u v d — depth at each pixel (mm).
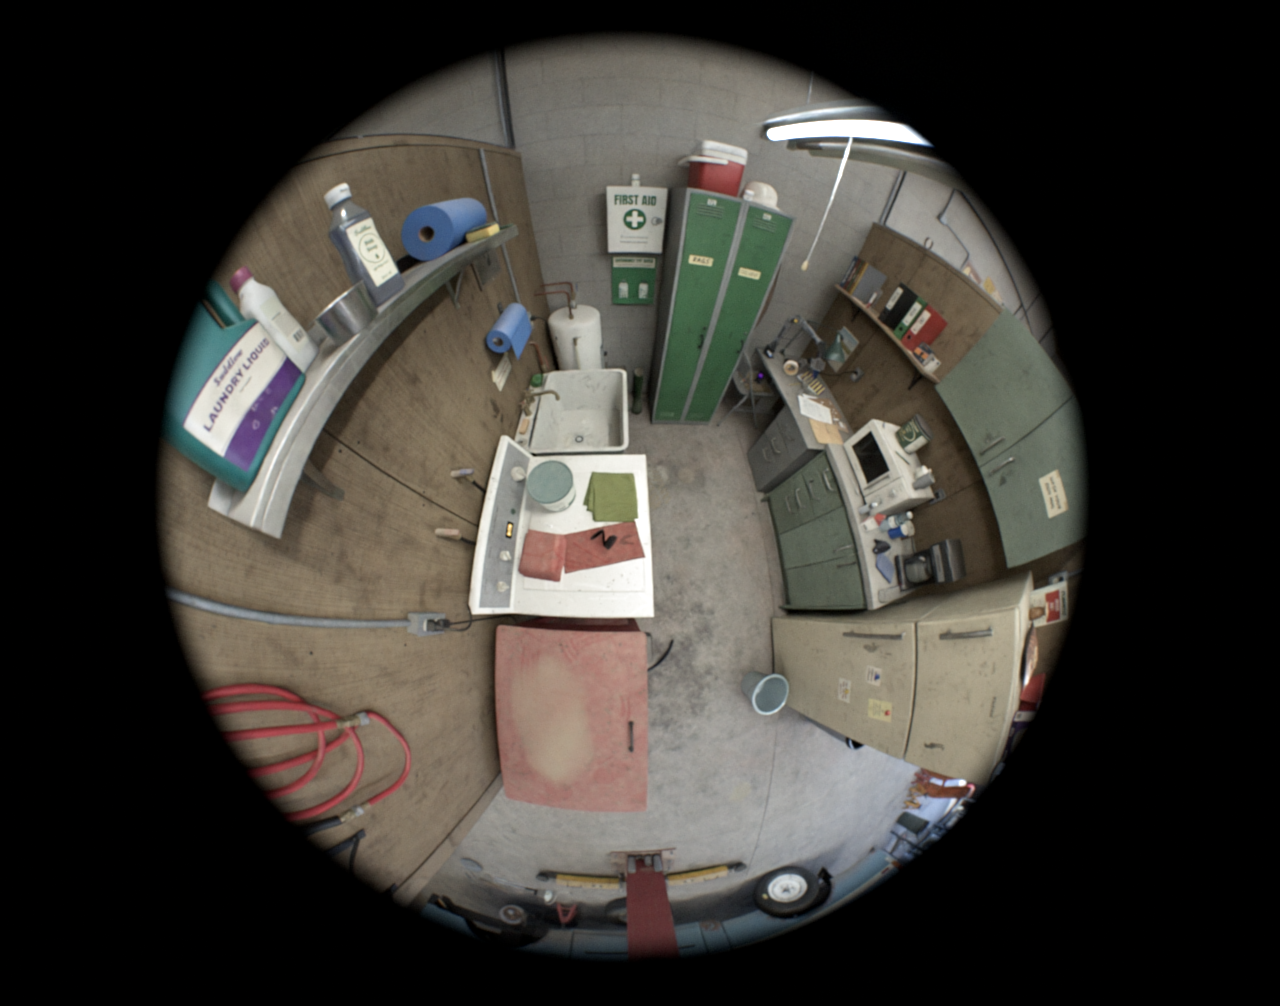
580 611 763
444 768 341
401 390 428
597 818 860
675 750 1141
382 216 159
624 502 889
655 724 1236
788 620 1281
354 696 211
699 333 1320
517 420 1169
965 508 491
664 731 1211
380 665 310
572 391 1449
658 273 1282
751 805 830
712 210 625
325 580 234
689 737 1182
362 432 333
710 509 1875
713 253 839
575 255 1151
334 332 124
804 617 1224
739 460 2068
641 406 2271
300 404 105
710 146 334
